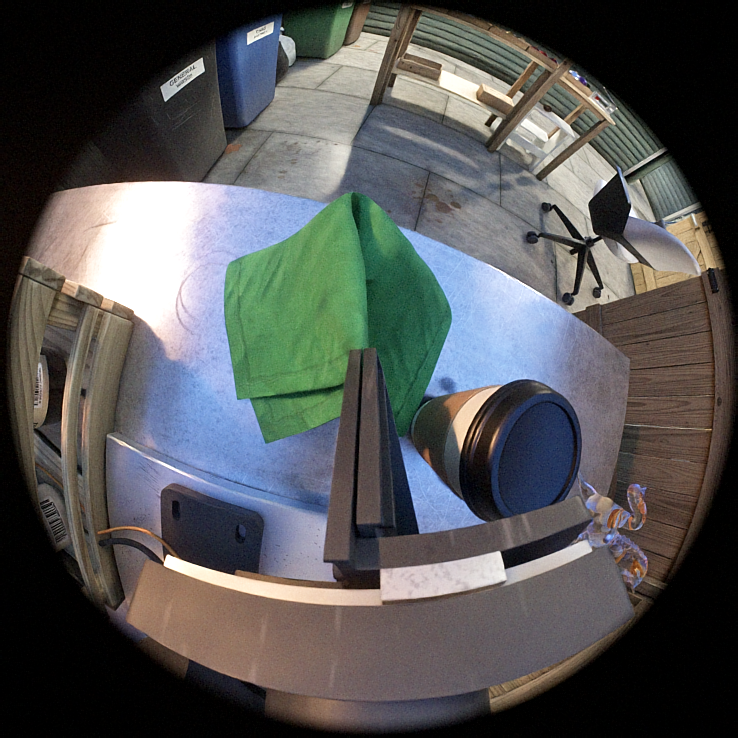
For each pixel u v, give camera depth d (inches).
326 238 5.14
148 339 6.09
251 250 6.91
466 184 47.30
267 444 6.69
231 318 6.46
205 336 6.51
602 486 9.40
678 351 20.63
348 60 45.73
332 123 42.30
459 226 45.66
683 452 16.83
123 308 5.21
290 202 7.22
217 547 5.20
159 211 6.24
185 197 6.47
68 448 3.39
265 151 38.99
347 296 4.61
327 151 41.52
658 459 20.97
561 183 56.75
